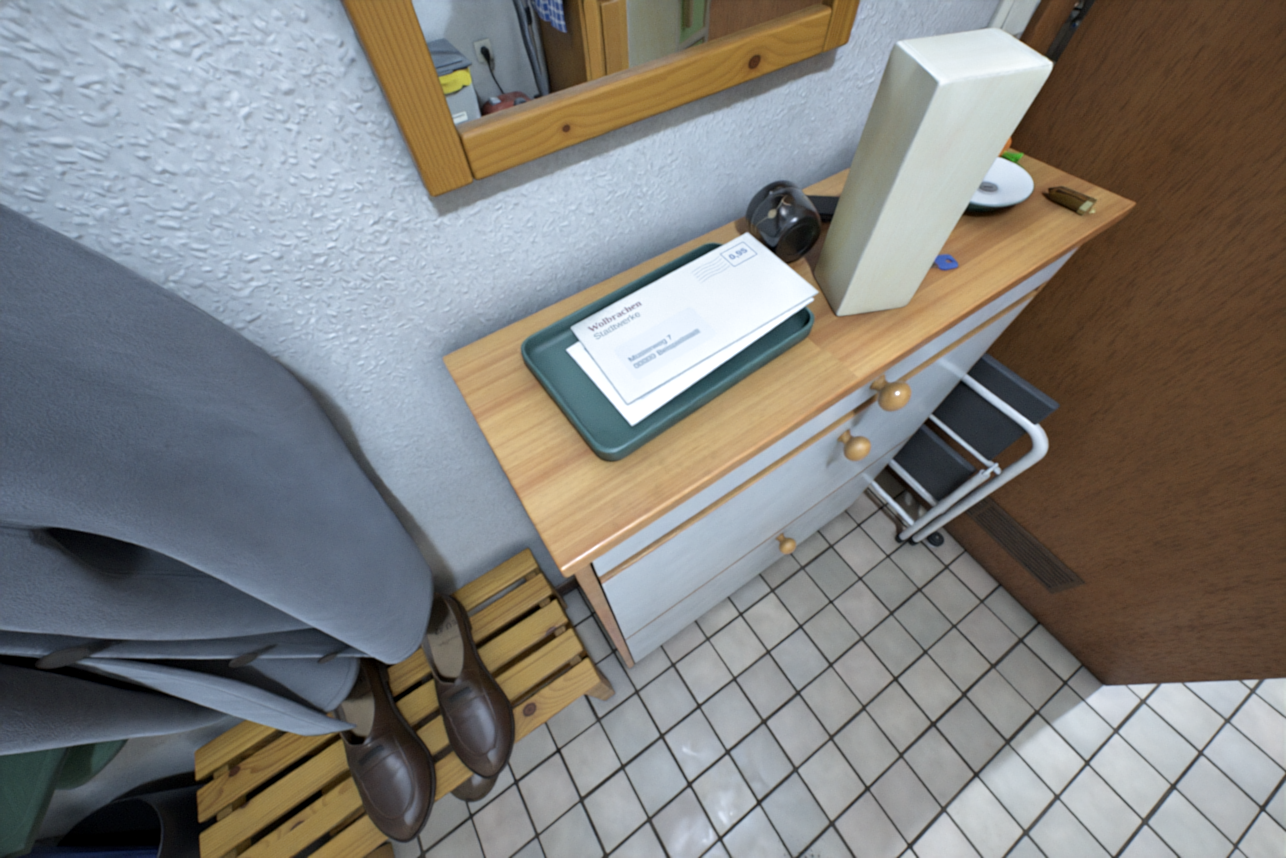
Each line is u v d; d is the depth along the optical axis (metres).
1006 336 0.921
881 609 1.215
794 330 0.469
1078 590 1.044
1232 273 0.640
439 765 0.732
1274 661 0.808
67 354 0.263
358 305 0.405
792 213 0.476
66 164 0.264
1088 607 1.043
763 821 1.001
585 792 1.039
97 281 0.235
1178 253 0.672
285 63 0.280
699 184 0.522
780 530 0.898
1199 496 0.781
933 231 0.408
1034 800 1.008
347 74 0.297
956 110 0.322
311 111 0.300
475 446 0.631
